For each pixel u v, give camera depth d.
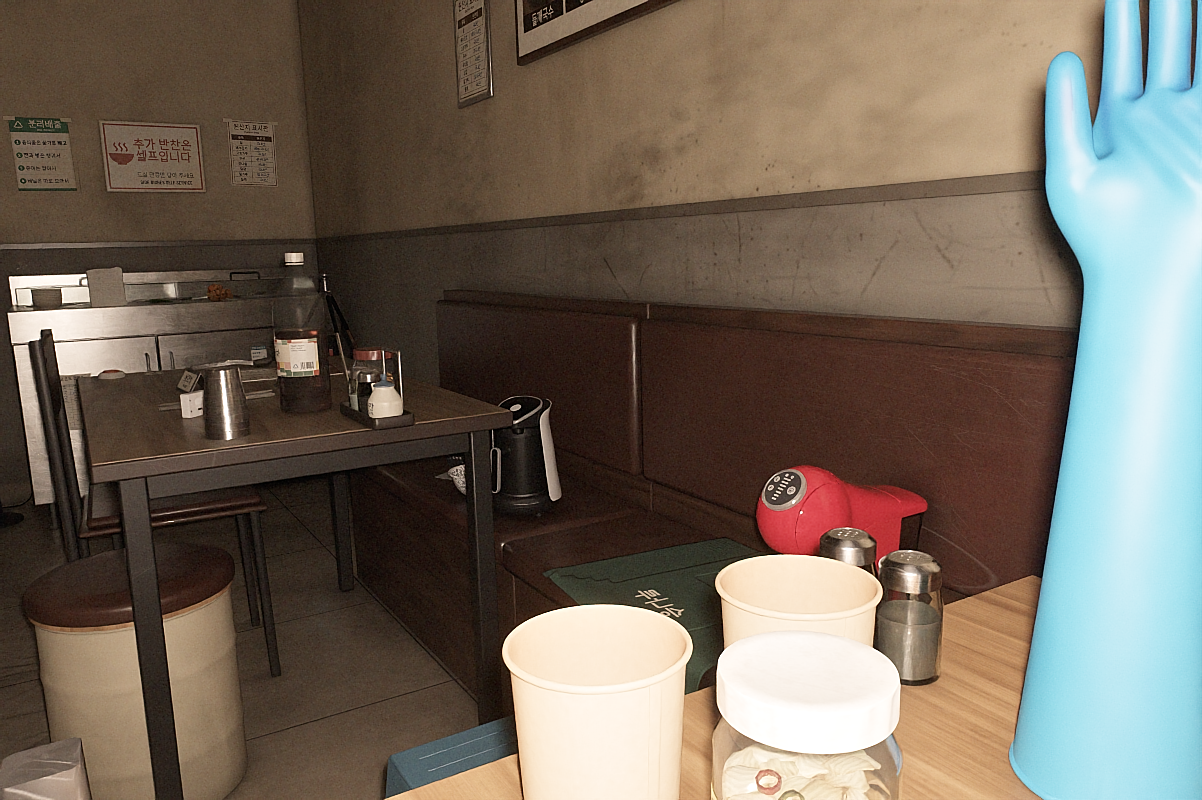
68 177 3.776
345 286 3.996
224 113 4.063
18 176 3.683
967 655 0.641
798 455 1.494
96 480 1.329
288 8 4.148
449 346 2.772
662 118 1.865
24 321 3.214
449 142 2.829
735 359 1.605
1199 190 0.405
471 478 1.697
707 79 1.728
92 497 2.124
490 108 2.552
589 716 0.415
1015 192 1.206
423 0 2.881
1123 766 0.446
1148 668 0.438
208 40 3.990
